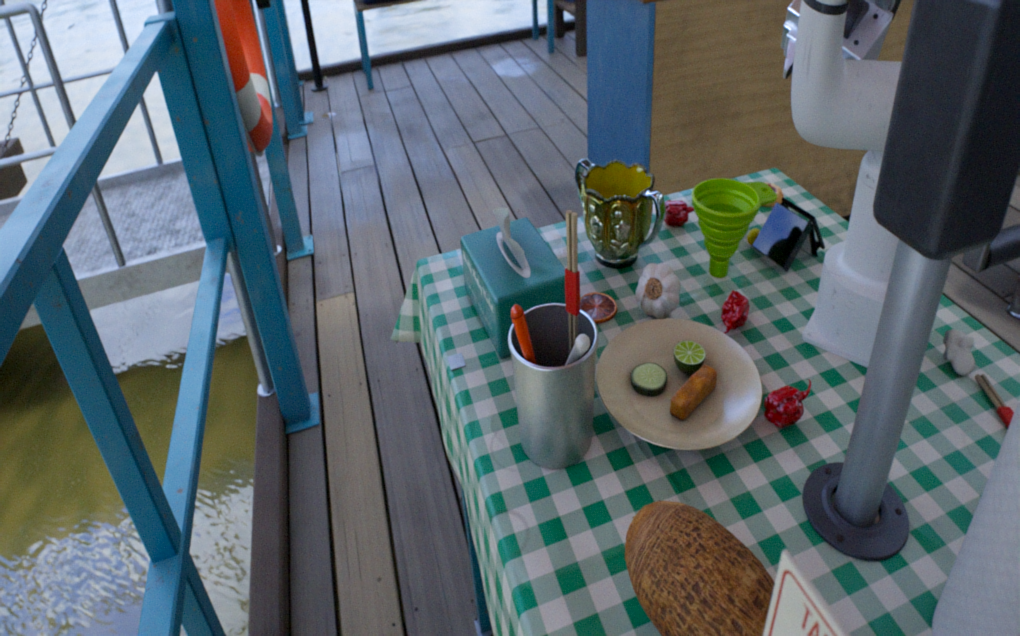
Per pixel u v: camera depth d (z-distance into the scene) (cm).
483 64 438.5
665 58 193.5
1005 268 227.3
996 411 70.7
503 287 80.7
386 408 195.0
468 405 77.5
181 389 117.3
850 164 237.3
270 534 156.2
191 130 146.4
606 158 236.3
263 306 172.0
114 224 300.0
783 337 82.8
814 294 89.2
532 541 62.9
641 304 86.9
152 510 85.8
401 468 177.0
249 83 166.8
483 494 68.2
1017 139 42.1
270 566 149.5
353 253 264.0
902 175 46.0
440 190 300.6
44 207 68.6
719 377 77.1
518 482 68.4
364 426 189.6
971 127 40.4
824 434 70.2
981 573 45.6
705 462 68.6
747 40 200.1
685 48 194.3
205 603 97.9
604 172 98.4
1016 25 37.6
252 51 201.0
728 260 92.6
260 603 142.4
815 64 65.8
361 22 396.7
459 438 80.2
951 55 40.3
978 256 51.2
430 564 154.0
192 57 140.9
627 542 55.1
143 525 86.3
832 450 68.5
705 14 191.6
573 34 479.8
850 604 55.5
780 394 70.7
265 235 165.1
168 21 135.5
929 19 41.4
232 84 151.6
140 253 276.9
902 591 55.9
